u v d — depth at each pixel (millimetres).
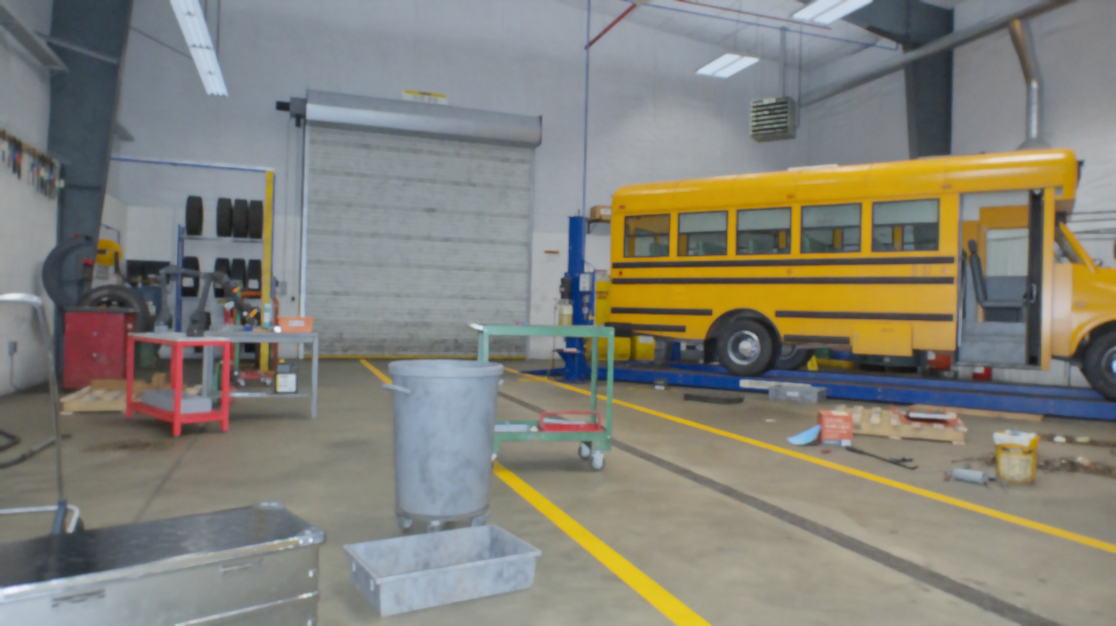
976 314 10097
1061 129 11791
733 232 9815
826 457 5239
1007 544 3280
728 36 16271
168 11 13058
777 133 15157
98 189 9193
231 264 12629
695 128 16620
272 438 5430
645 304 10507
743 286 9725
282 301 13575
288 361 12980
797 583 2730
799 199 9347
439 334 14480
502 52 15120
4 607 1603
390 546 2710
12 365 7617
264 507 2298
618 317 10743
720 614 2428
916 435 6127
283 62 13707
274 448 5053
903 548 3184
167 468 4360
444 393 3026
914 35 13548
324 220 13753
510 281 14965
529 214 15063
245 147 13489
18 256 7778
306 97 13304
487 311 14806
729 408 7906
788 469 4789
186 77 13160
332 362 13009
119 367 7874
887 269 8764
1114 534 3481
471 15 14892
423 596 2407
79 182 9124
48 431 5483
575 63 15650
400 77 14436
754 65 17124
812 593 2635
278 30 13679
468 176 14666
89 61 9157
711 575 2792
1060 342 7942
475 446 3101
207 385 6098
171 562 1803
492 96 15050
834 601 2565
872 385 8989
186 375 9998
